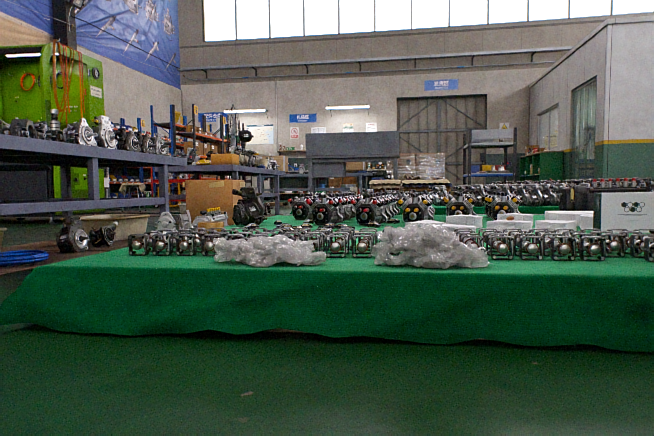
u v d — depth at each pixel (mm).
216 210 3127
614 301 1000
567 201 2803
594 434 676
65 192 3371
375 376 882
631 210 1902
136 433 689
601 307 1006
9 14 8567
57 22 9588
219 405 772
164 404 779
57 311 1175
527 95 13322
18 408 776
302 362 956
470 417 724
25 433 696
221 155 4550
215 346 1060
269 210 6077
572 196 2793
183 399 796
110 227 2946
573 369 911
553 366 926
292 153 14448
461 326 1045
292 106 14360
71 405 782
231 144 6749
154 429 699
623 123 8235
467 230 1407
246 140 6727
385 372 901
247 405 771
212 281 1141
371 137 7088
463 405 764
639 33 8115
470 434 675
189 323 1108
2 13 8450
